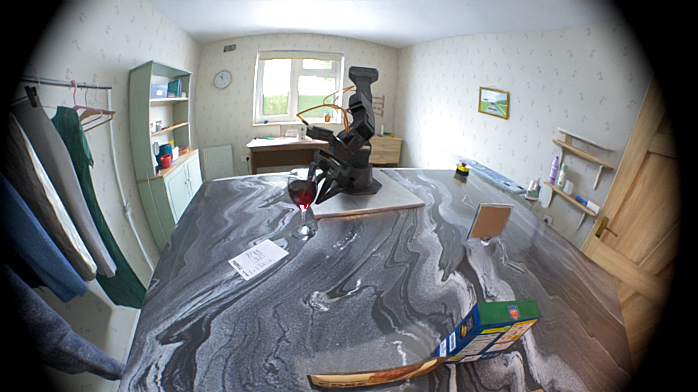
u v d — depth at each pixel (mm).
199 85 2066
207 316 264
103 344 286
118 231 715
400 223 598
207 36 1517
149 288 262
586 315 151
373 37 2269
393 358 237
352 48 2488
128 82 604
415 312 319
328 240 508
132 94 670
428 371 192
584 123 477
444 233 557
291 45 2238
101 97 396
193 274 343
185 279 324
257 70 2388
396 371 174
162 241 1273
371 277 403
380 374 172
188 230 477
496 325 151
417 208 693
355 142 478
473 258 450
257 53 2150
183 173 1466
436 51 1882
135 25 404
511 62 952
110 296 452
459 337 190
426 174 1073
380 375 172
